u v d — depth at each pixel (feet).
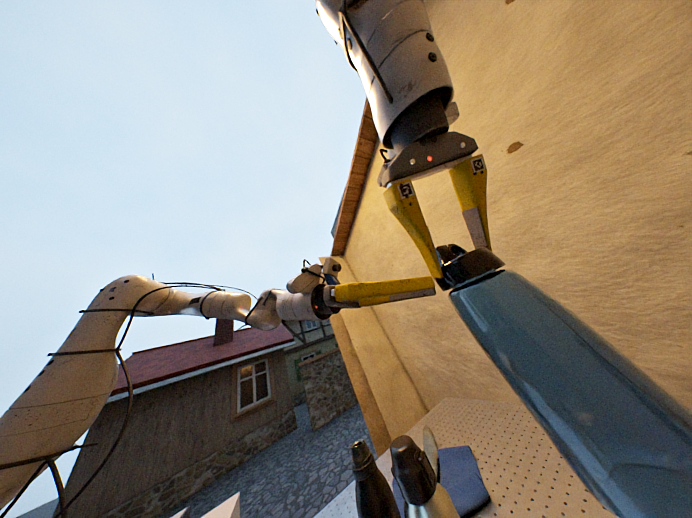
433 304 3.461
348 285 0.685
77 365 0.823
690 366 1.379
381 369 4.263
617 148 1.550
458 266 0.533
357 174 4.872
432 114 0.464
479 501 1.170
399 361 4.558
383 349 4.657
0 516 0.589
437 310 3.395
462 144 0.519
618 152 1.548
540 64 1.889
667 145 1.364
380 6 0.422
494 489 1.234
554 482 1.123
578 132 1.721
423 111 0.465
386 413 3.643
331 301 0.703
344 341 5.695
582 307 1.819
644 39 1.395
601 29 1.552
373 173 4.720
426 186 3.313
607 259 1.658
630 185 1.517
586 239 1.753
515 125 2.119
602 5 1.534
